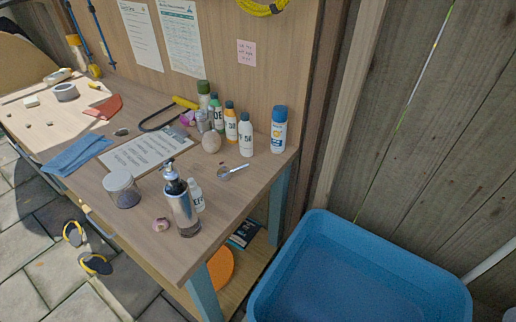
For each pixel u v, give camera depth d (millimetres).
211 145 824
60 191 1768
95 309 1243
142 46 1100
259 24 705
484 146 576
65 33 1394
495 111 527
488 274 756
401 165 729
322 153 884
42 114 1070
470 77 520
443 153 640
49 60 1670
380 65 613
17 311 1218
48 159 841
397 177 759
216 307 876
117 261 1436
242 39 768
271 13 591
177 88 1126
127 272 1388
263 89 832
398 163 731
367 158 785
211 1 756
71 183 755
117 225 642
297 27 646
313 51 668
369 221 932
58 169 773
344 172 873
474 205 666
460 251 772
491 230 676
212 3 758
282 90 788
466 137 588
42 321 1193
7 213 1687
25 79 1589
